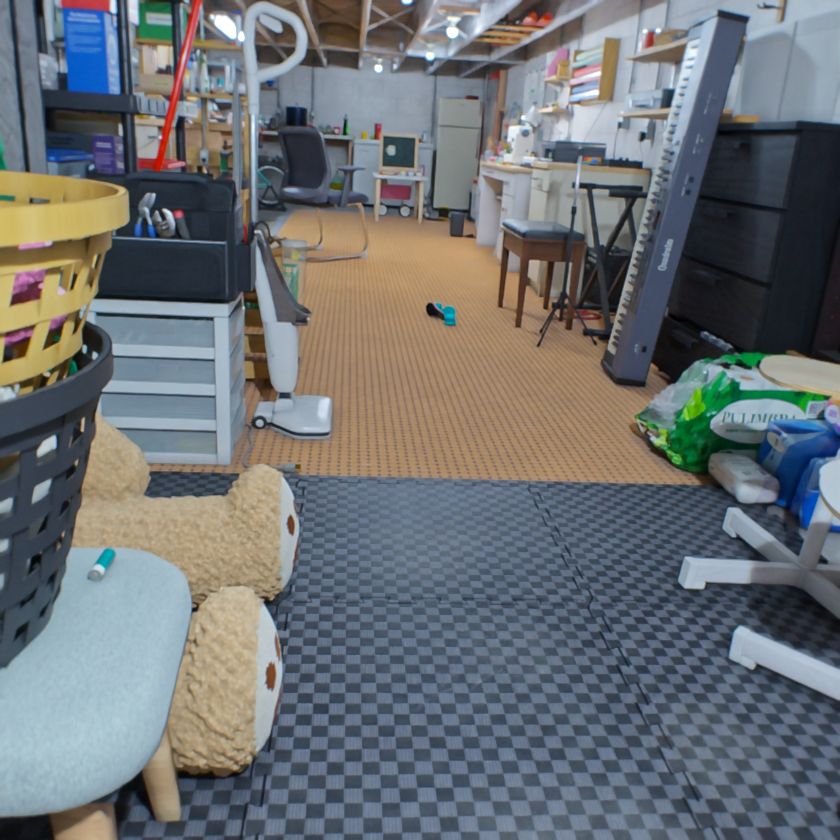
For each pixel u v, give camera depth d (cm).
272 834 103.1
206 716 102.4
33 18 230.3
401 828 105.3
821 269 254.7
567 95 674.2
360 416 265.2
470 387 304.7
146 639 77.6
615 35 555.0
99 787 66.6
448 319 405.7
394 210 1049.9
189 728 103.2
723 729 127.5
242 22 808.5
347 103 1089.0
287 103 1083.1
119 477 146.1
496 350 362.4
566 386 314.1
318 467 222.4
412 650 142.1
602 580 169.6
